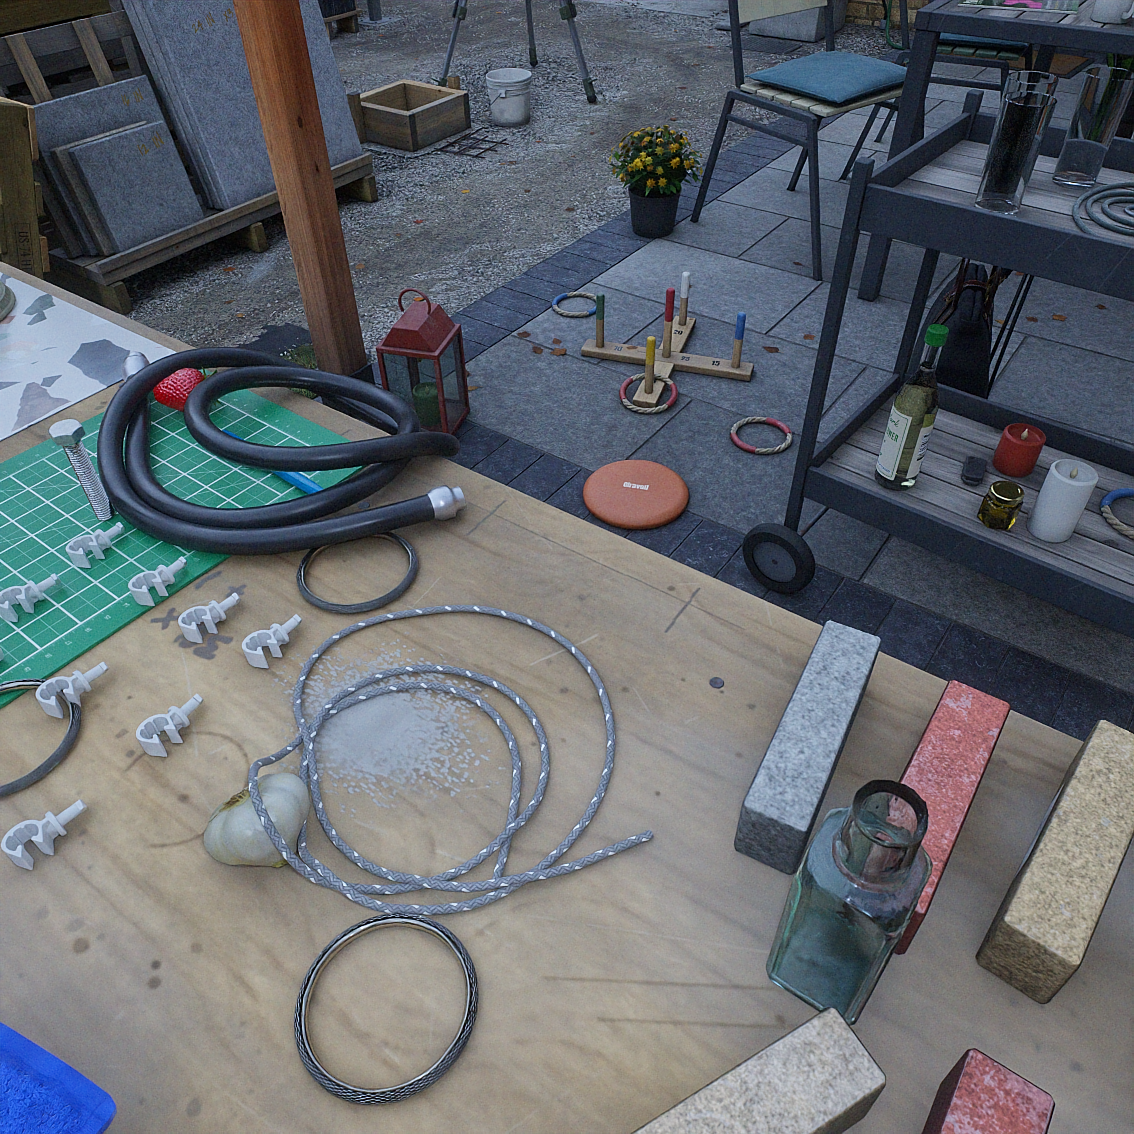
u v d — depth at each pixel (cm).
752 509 193.4
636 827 42.9
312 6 292.9
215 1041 36.2
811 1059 31.6
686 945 38.7
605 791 44.4
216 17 269.2
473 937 39.1
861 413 170.5
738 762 45.5
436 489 58.8
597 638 51.9
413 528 59.5
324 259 196.9
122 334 79.9
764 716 47.6
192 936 39.4
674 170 283.1
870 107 397.9
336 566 56.9
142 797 44.7
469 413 223.3
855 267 279.6
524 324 257.2
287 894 40.7
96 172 252.8
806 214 311.1
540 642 51.8
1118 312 254.8
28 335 80.1
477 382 234.0
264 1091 34.8
